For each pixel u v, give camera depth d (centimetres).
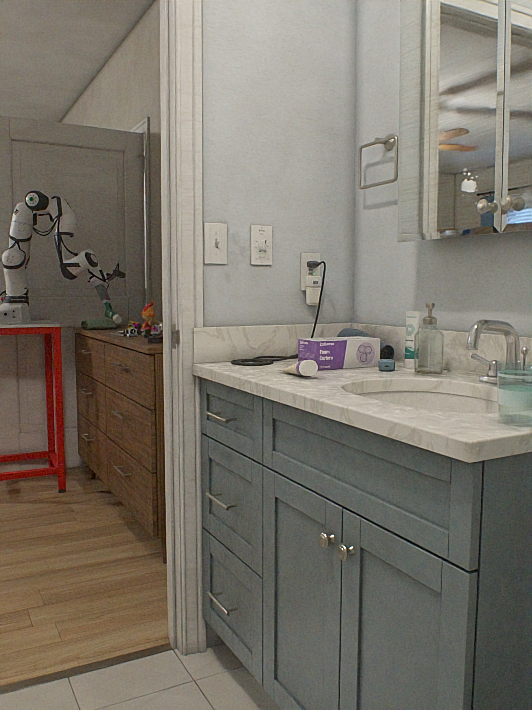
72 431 376.1
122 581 231.0
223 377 157.7
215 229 177.4
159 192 365.3
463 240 159.5
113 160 376.0
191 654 184.3
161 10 172.3
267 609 146.8
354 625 115.6
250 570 154.1
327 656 124.3
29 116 601.3
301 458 131.5
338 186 196.0
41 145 355.0
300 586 134.1
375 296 192.3
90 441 328.3
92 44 424.2
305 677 133.8
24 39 413.7
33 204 318.4
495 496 90.6
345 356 164.4
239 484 159.2
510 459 91.5
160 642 190.6
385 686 109.2
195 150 171.7
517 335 134.3
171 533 183.4
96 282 332.5
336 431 118.4
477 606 91.2
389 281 186.1
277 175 185.8
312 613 130.1
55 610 209.3
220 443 167.5
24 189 351.5
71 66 466.3
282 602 141.6
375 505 108.7
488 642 92.7
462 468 90.2
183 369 176.2
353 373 155.6
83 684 169.4
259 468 147.3
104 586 226.9
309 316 194.9
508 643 94.9
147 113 379.3
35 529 280.8
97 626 199.4
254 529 151.1
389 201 184.4
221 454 166.7
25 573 236.6
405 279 179.8
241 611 161.5
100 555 253.7
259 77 180.4
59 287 365.8
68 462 376.3
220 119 175.9
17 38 411.8
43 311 362.0
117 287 383.6
